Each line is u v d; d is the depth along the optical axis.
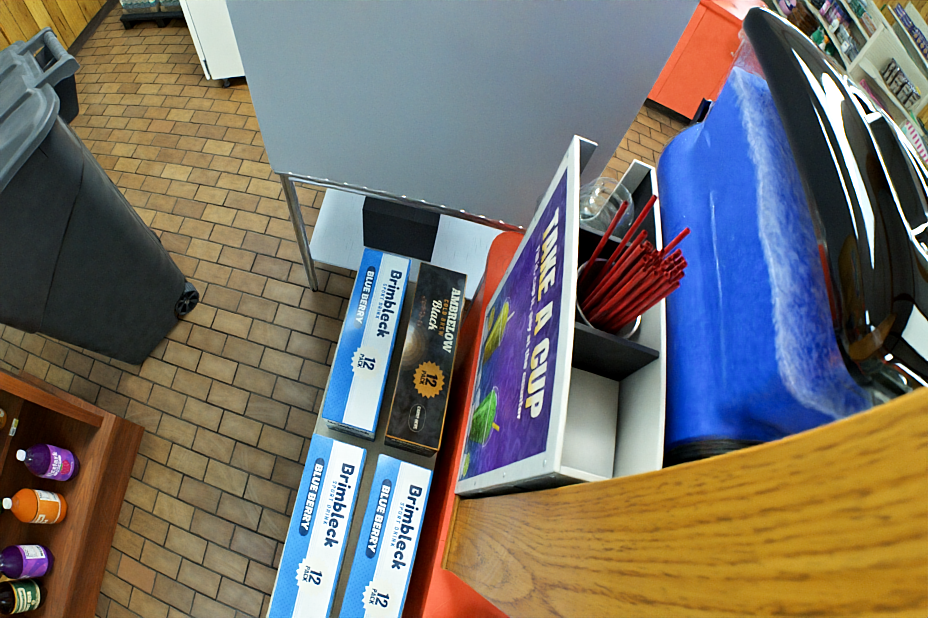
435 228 1.498
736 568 0.133
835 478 0.092
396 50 0.752
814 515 0.098
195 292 1.856
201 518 1.643
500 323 0.743
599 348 0.420
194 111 2.314
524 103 0.774
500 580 0.446
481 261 1.710
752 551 0.126
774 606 0.105
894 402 0.070
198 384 1.811
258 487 1.680
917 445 0.057
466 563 0.621
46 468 1.194
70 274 1.177
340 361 0.923
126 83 2.449
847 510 0.083
